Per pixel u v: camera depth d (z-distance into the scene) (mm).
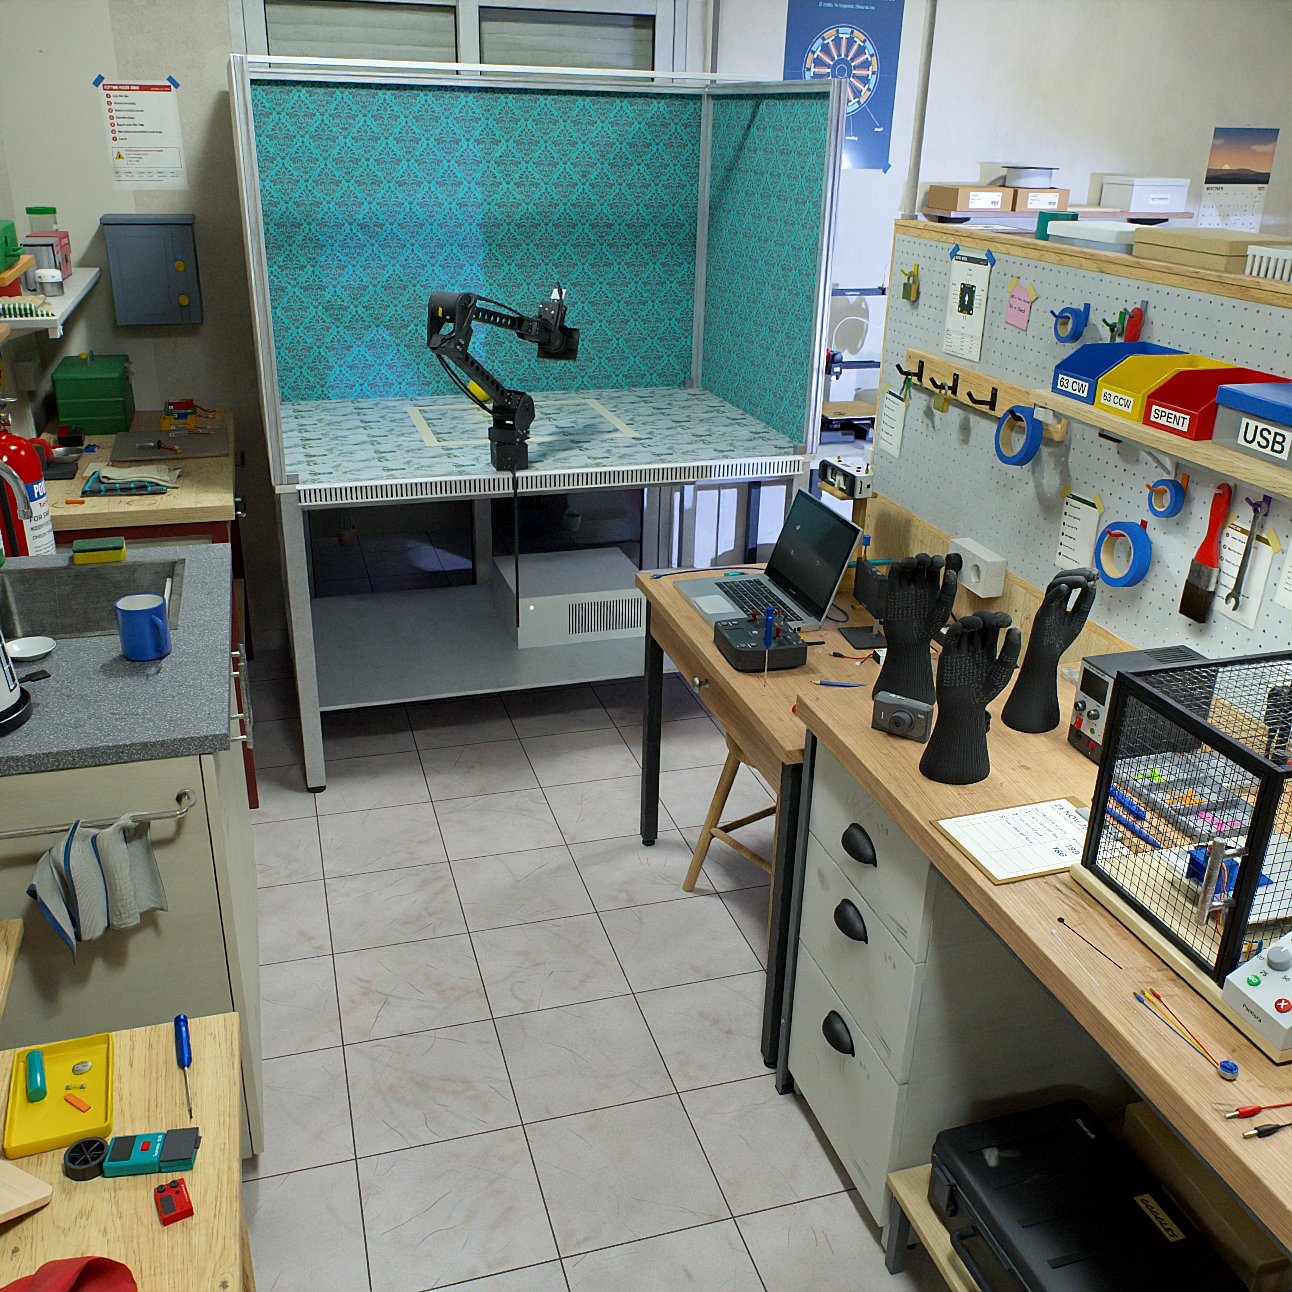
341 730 3760
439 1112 2335
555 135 3852
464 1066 2449
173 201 3692
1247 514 1870
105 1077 1349
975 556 2528
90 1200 1201
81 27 3458
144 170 3638
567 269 4023
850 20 4070
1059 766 1861
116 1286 1100
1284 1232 1113
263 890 2982
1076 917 1505
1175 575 2034
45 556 2485
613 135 3906
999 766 1856
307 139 3642
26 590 2407
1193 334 1943
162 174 3656
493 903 2957
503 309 4009
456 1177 2193
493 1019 2578
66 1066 1363
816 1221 2126
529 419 3236
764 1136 2300
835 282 4409
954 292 2591
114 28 3482
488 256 3931
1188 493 1987
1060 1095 2034
